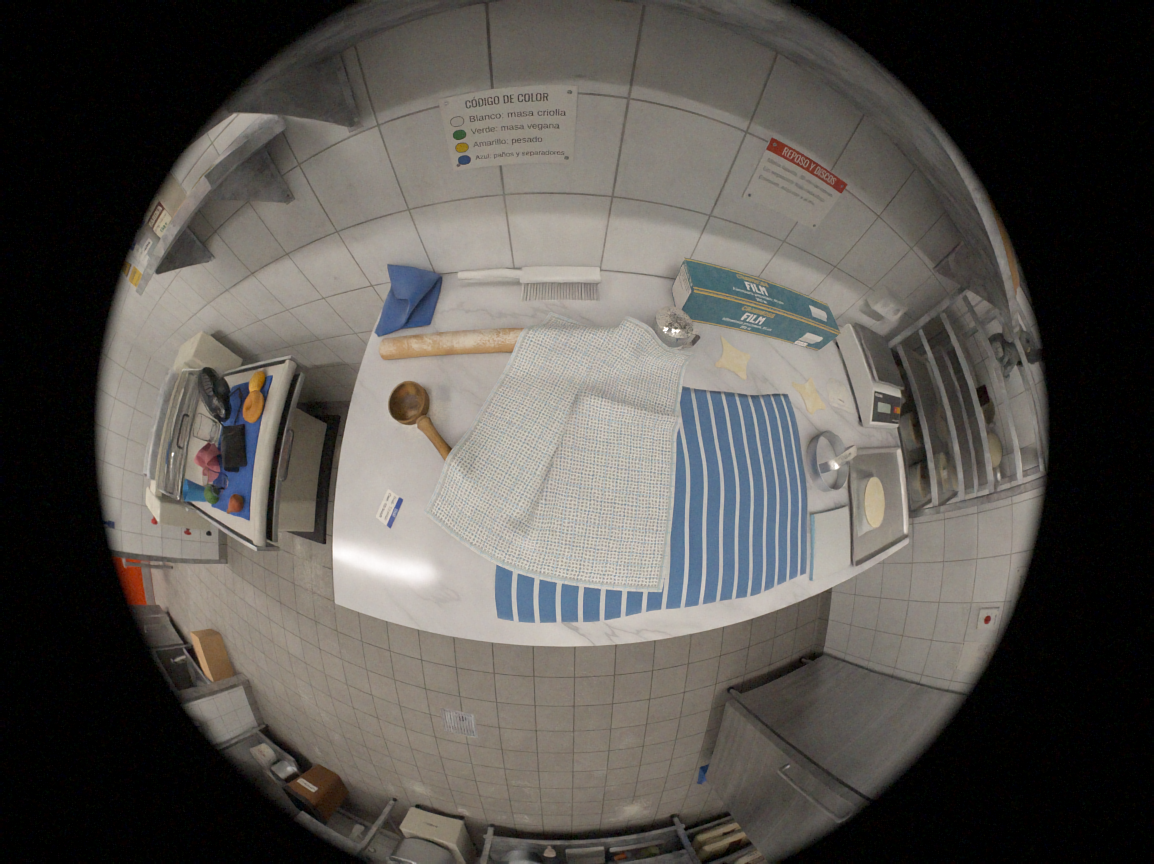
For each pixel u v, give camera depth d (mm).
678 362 526
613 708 1001
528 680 1043
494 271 491
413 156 285
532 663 1076
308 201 281
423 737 839
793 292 510
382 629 1055
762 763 421
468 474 430
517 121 258
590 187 392
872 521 421
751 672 1045
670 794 717
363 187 310
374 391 490
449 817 533
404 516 427
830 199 276
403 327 524
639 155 319
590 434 477
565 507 442
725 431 494
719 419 501
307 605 1018
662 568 418
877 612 692
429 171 323
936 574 404
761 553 428
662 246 517
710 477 468
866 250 343
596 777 811
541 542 420
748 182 321
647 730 945
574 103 231
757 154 260
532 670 1064
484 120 248
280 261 386
